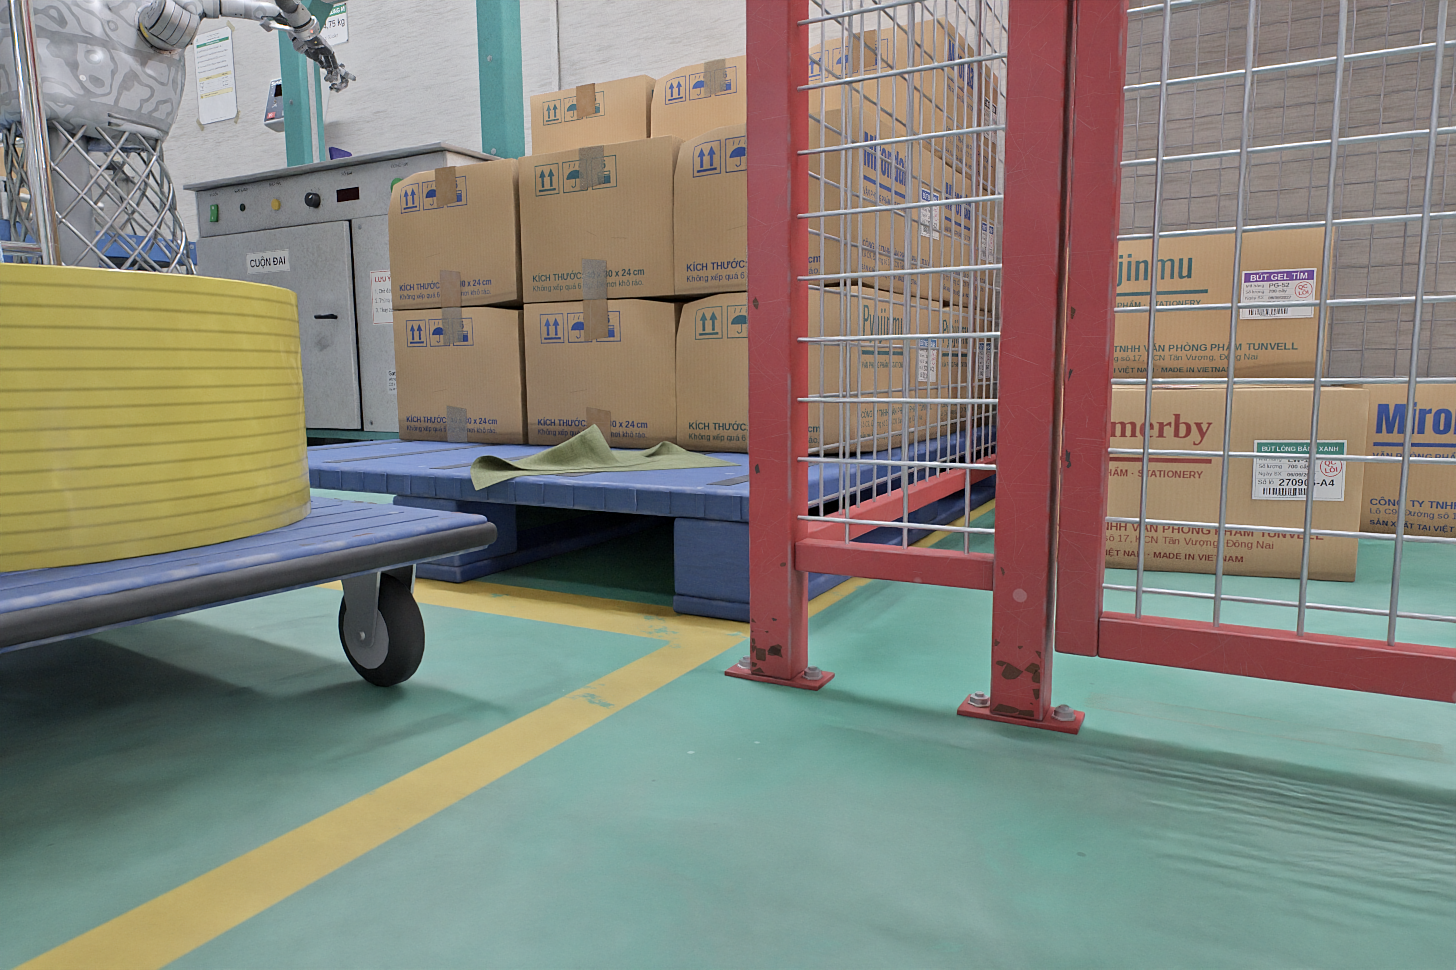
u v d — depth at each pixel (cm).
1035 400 67.7
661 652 90.2
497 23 216.8
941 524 156.9
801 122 76.1
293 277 222.4
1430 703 74.7
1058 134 64.9
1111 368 66.5
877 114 97.2
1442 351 170.7
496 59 218.1
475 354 164.1
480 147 272.3
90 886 50.0
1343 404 113.7
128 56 189.4
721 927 45.7
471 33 269.0
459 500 119.6
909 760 64.9
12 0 107.6
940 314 121.4
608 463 121.8
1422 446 139.7
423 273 167.7
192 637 97.0
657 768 64.0
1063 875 50.1
